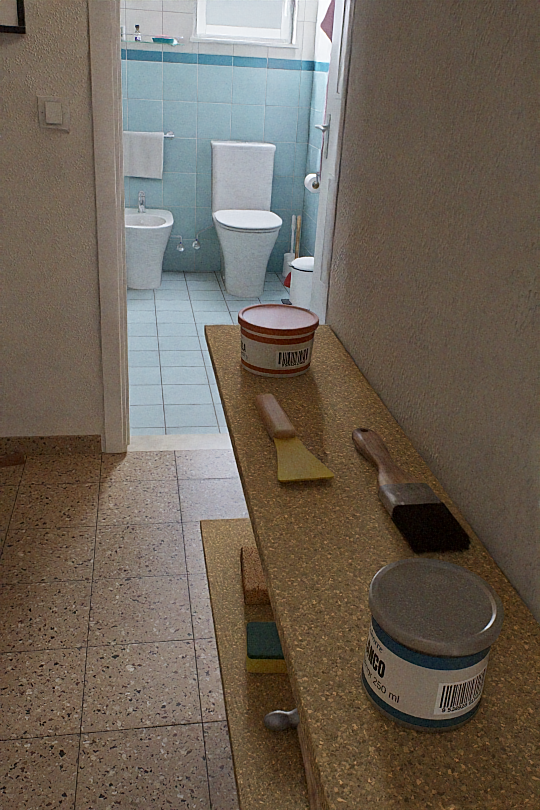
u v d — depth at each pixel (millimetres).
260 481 743
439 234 761
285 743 896
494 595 483
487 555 651
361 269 1028
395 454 811
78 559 2063
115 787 1434
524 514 602
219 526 1299
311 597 587
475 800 432
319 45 4292
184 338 3701
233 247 4202
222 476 2513
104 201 2253
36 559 2053
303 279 4088
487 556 650
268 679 986
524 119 592
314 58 4415
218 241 4500
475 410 687
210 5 4308
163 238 4245
